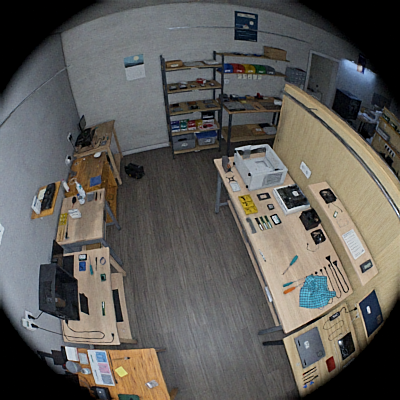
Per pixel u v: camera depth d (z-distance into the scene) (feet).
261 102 10.445
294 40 8.130
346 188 4.071
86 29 5.628
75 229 5.947
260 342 5.619
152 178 10.804
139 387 3.000
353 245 3.535
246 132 11.732
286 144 6.417
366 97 11.845
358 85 10.820
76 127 8.920
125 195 10.094
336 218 4.047
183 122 10.472
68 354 3.175
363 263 3.142
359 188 3.603
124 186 10.500
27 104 4.131
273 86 10.731
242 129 11.951
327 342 3.430
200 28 7.311
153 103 10.194
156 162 11.633
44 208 4.525
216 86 8.970
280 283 4.347
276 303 4.036
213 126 10.987
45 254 4.783
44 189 5.086
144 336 5.880
